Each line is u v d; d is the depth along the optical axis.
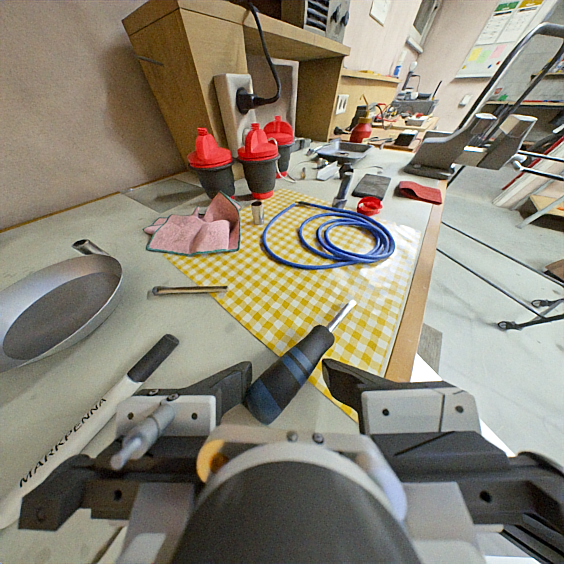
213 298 0.185
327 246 0.228
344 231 0.263
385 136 0.808
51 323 0.154
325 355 0.142
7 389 0.130
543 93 3.239
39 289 0.176
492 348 0.924
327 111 0.646
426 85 1.784
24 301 0.167
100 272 0.198
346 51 0.498
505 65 0.708
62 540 0.084
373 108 0.868
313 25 0.408
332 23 0.432
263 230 0.270
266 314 0.170
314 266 0.205
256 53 0.457
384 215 0.296
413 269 0.207
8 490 0.095
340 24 0.451
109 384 0.131
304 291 0.188
